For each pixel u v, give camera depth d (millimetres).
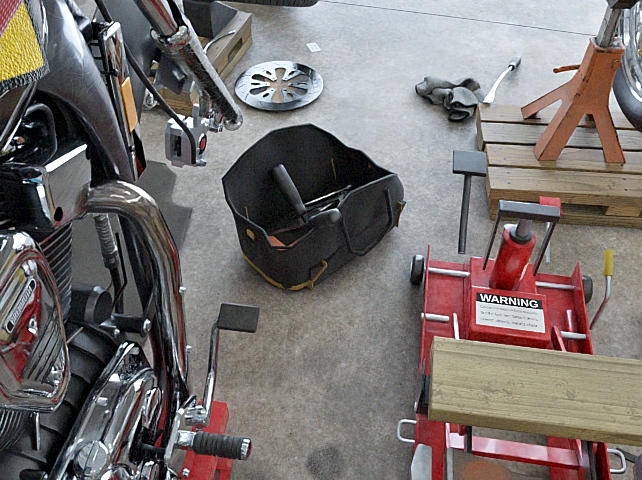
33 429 731
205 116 1205
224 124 1320
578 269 1428
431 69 2175
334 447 1220
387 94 2066
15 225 663
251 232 1402
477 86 2050
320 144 1620
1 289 543
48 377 629
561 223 1646
